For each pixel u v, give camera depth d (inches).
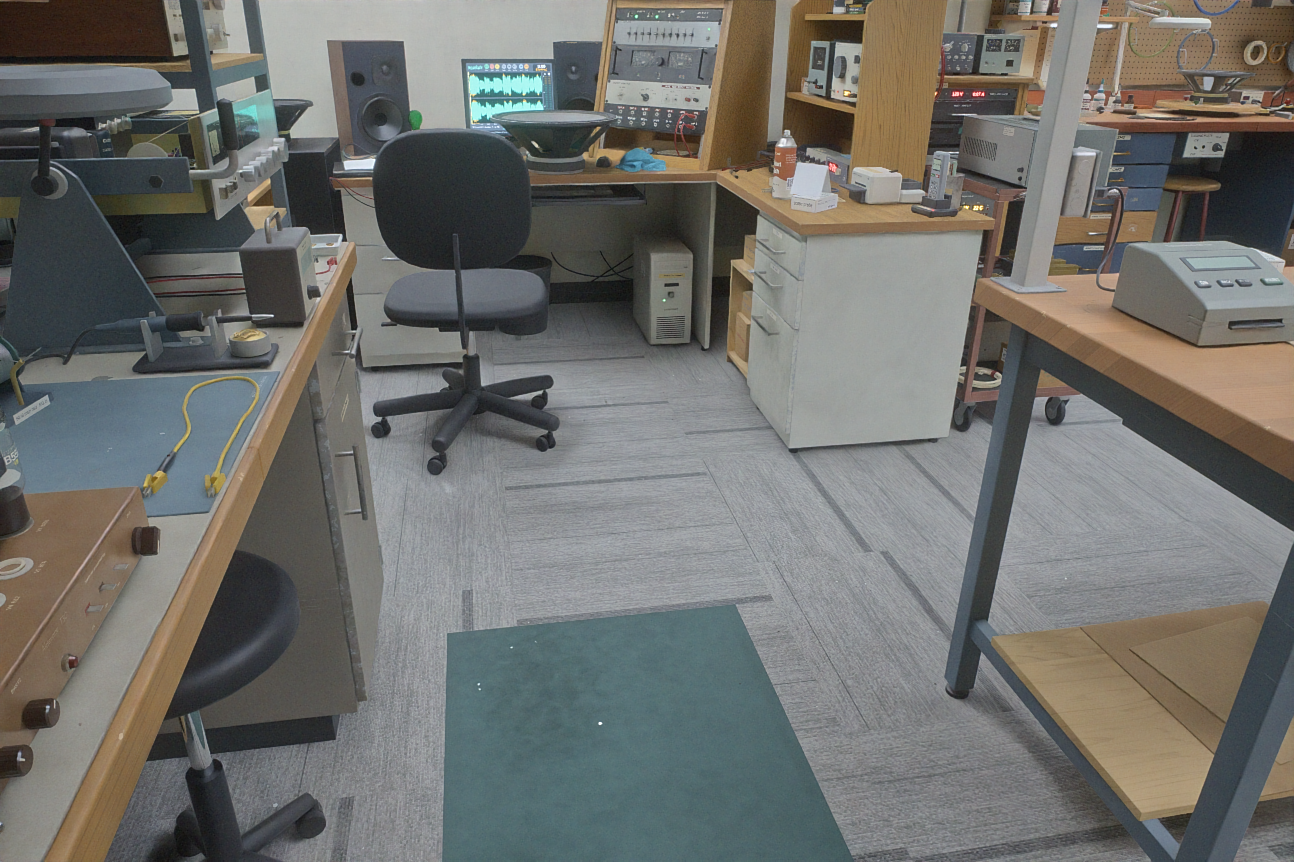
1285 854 58.94
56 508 26.77
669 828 60.34
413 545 92.42
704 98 131.82
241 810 61.34
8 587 23.06
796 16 134.22
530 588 85.74
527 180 95.04
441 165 92.79
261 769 64.71
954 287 106.57
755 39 134.57
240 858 52.66
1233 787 44.40
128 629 25.22
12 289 44.06
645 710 70.64
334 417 60.12
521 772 64.67
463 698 71.62
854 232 100.78
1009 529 96.75
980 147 115.39
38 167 41.23
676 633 79.55
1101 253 157.15
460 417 108.79
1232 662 63.03
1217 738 56.51
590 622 80.92
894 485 105.63
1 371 37.87
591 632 79.53
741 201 164.34
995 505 64.80
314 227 128.42
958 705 71.71
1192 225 184.51
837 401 110.14
